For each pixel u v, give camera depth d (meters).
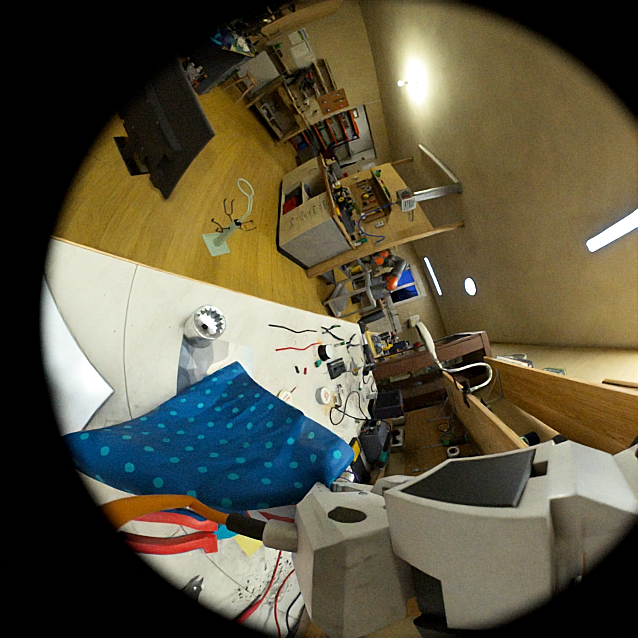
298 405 0.300
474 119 0.587
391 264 2.423
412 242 5.022
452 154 1.155
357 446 0.430
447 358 0.934
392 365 1.006
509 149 0.548
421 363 0.967
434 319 4.707
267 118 1.088
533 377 0.402
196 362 0.131
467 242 1.860
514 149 0.512
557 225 0.549
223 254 0.835
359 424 0.548
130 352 0.050
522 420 0.425
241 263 1.011
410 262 5.071
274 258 1.474
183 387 0.103
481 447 0.371
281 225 1.515
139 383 0.053
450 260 2.669
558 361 0.636
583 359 0.467
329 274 2.687
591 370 0.356
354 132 2.765
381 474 0.425
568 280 0.613
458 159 1.128
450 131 0.921
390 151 2.770
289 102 0.956
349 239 1.756
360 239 2.005
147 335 0.074
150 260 0.317
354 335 0.837
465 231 1.788
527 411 0.435
